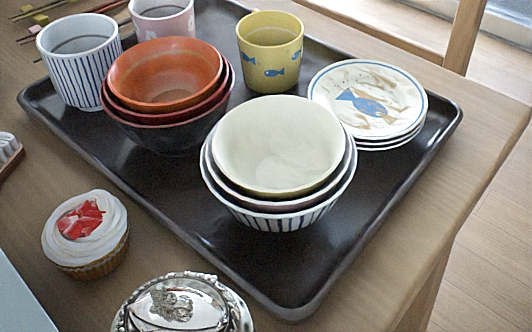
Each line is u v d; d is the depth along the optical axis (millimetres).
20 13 711
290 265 426
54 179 501
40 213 469
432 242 454
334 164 407
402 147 536
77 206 429
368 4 2229
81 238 399
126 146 529
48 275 421
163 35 587
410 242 454
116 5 744
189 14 598
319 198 402
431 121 569
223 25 714
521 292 1196
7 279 363
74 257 395
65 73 517
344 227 457
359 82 584
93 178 503
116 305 403
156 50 530
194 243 419
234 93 599
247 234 449
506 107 600
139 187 487
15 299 351
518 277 1226
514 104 604
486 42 2016
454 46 815
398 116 542
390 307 406
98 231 403
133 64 516
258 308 403
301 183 444
